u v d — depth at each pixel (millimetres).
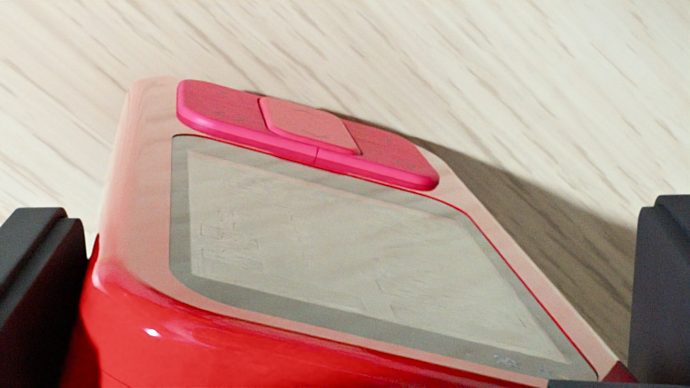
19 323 101
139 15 205
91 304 103
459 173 224
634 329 127
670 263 112
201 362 98
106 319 101
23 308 103
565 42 219
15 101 207
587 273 235
